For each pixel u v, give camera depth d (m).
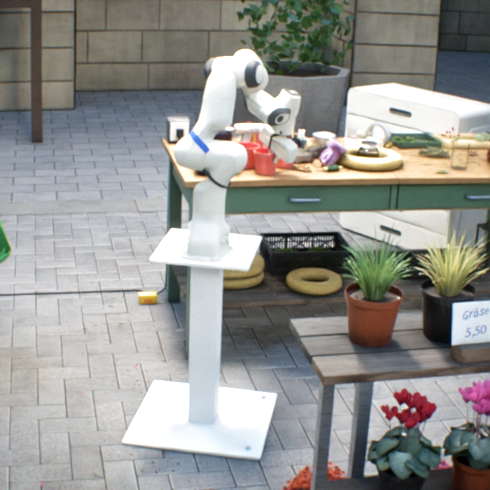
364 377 1.991
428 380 4.073
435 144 4.600
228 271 4.331
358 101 5.676
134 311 4.654
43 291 4.845
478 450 1.915
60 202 6.292
